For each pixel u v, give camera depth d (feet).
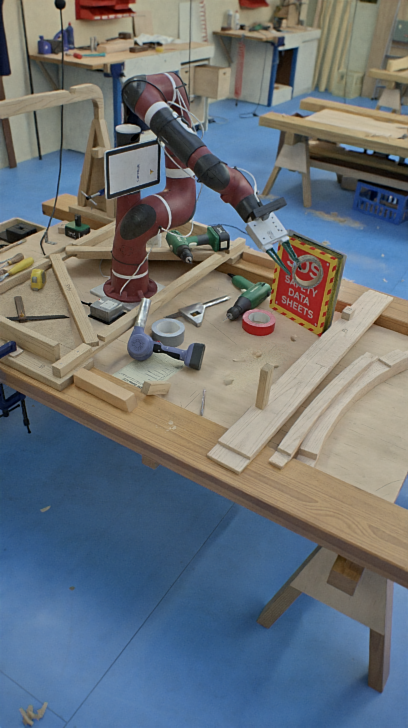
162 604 6.093
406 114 26.151
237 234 13.916
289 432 5.098
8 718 5.073
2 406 5.893
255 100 25.554
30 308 6.446
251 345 6.571
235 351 6.456
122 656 5.612
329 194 16.631
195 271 7.140
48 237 8.536
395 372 6.258
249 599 6.202
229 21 23.660
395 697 5.433
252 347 6.540
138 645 5.714
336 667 5.647
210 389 5.887
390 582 5.069
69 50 16.905
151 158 6.492
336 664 5.672
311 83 28.296
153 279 7.682
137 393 5.511
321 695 5.418
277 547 6.769
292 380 5.695
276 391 5.540
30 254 8.059
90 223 8.834
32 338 5.648
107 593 6.154
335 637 5.903
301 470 4.834
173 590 6.235
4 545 6.548
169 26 20.959
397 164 15.391
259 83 25.073
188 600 6.150
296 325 6.976
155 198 6.515
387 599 5.060
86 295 7.242
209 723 5.160
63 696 5.266
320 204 15.924
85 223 8.890
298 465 4.879
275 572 6.494
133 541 6.713
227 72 19.423
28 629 5.767
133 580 6.302
